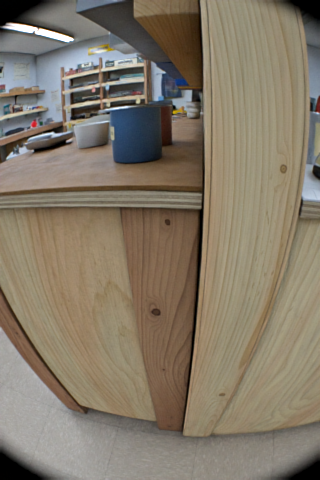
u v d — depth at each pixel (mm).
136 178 271
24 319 457
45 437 629
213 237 257
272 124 189
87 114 4262
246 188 225
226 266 273
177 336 379
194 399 472
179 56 388
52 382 620
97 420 750
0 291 415
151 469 564
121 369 487
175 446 658
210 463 576
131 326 396
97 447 636
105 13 197
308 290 290
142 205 261
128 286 349
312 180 275
